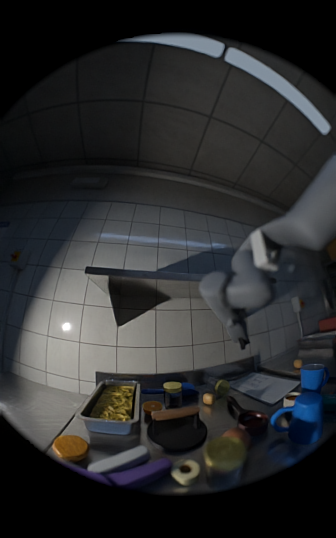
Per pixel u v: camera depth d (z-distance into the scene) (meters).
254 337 0.755
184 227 1.002
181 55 0.311
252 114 0.706
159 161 1.205
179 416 0.240
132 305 0.678
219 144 1.028
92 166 1.048
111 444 0.145
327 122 0.481
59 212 0.792
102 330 0.582
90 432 0.165
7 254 0.544
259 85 0.449
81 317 0.578
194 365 0.612
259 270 0.226
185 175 1.291
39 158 0.835
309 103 0.389
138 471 0.073
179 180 1.262
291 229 0.169
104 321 0.604
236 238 1.102
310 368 0.291
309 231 0.138
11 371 0.298
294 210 0.158
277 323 0.842
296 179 1.240
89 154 1.004
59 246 0.694
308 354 0.539
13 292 0.485
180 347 0.641
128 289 0.571
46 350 0.444
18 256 0.516
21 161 0.752
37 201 0.774
